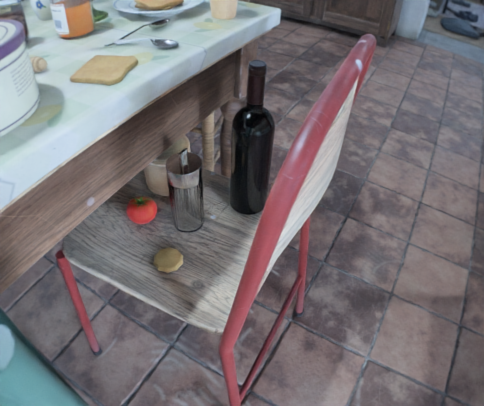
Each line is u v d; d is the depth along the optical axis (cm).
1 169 34.4
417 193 147.4
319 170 39.2
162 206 75.3
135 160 59.4
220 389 92.6
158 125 61.0
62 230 50.6
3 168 34.5
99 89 45.7
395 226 134.2
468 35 309.7
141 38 55.6
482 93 222.2
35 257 47.7
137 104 47.6
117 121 45.7
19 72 37.6
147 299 60.4
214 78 70.1
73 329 103.0
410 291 114.0
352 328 105.3
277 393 91.9
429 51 268.7
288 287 115.4
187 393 91.6
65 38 60.0
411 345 100.7
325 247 126.8
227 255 67.0
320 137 29.1
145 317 107.0
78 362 96.0
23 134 38.7
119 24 64.3
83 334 102.1
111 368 95.4
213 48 57.5
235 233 70.7
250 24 64.5
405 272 119.4
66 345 99.7
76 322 104.7
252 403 90.0
